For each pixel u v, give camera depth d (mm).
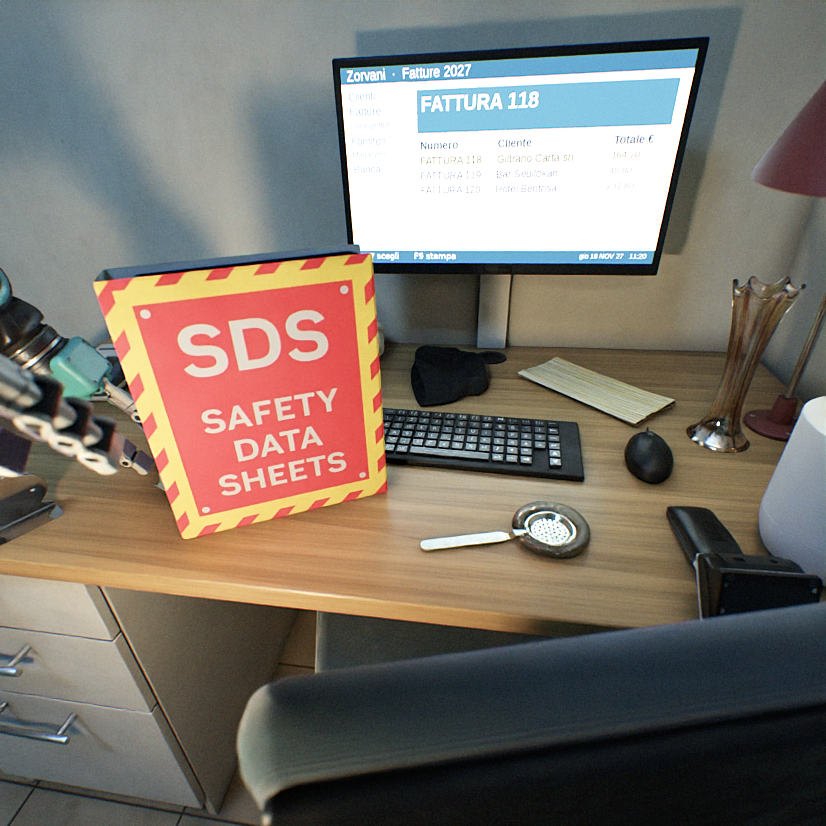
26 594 643
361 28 840
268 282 487
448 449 721
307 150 948
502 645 761
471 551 567
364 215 852
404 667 250
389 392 912
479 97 741
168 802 931
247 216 1028
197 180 1007
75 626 665
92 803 1003
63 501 668
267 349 519
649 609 493
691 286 967
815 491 471
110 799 1010
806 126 340
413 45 841
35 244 1134
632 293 990
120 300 453
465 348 1078
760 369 944
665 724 239
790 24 757
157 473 717
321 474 616
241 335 503
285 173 975
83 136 997
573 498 641
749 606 440
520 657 252
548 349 1058
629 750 228
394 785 219
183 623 830
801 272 890
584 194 785
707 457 708
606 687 239
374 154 801
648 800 253
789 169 345
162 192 1030
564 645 258
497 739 229
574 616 489
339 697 236
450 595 515
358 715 230
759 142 836
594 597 508
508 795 221
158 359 488
